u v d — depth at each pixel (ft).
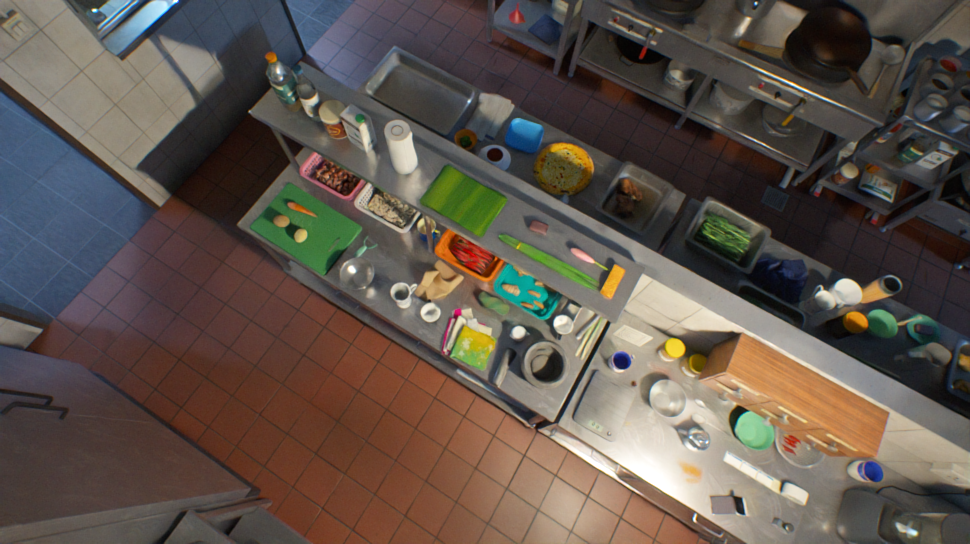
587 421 6.896
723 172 11.622
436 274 7.523
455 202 6.313
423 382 9.825
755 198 11.404
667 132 11.975
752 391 6.004
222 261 10.620
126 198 11.078
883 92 9.335
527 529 8.975
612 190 8.148
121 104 9.053
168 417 9.508
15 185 11.131
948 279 10.815
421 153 6.608
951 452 5.858
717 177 11.572
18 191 11.082
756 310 6.149
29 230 10.767
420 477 9.235
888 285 7.182
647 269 6.307
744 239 7.718
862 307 7.613
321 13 13.035
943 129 8.893
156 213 10.967
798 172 11.668
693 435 6.631
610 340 7.356
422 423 9.561
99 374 9.510
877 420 5.812
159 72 9.382
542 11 12.437
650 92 12.377
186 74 9.904
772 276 7.553
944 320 10.489
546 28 12.211
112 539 5.421
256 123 11.829
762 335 6.042
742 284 7.475
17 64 7.374
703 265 7.798
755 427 6.939
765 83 9.729
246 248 10.728
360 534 8.889
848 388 5.915
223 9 9.894
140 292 10.344
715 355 6.575
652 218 7.829
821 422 5.790
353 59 12.546
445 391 9.774
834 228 11.178
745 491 6.686
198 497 6.799
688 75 11.786
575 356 7.263
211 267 10.564
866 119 9.073
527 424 8.909
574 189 8.149
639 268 6.106
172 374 9.786
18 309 9.801
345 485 9.159
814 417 5.808
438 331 7.350
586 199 8.159
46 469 5.113
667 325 7.163
